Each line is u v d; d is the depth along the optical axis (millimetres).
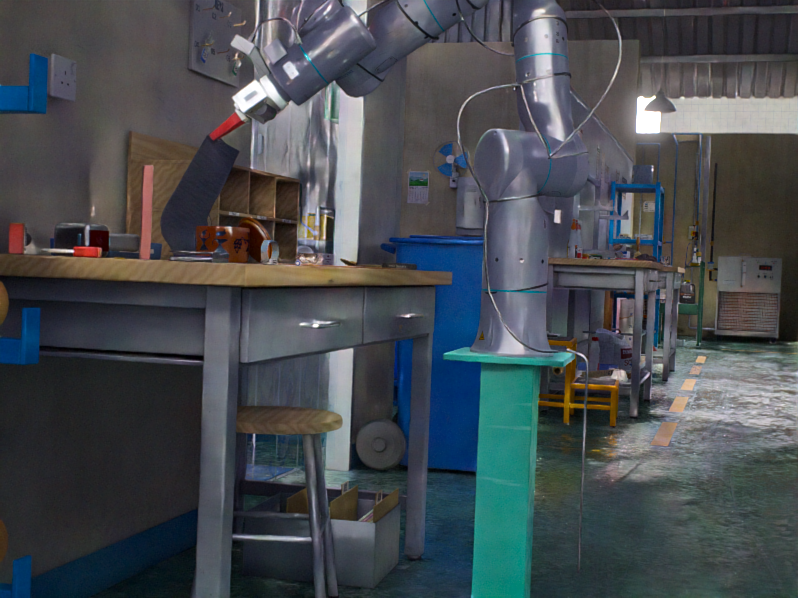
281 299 2082
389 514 3011
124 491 2862
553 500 4097
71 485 2631
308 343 2225
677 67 16088
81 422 2658
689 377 9526
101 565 2762
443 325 4498
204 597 1927
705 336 16483
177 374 3103
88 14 2610
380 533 2924
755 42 15390
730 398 7948
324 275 2216
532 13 2271
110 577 2805
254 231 2184
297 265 2271
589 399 6561
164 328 2006
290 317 2128
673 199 16579
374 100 4635
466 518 3739
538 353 2194
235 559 3109
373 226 4699
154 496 3012
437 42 13346
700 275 14149
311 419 2542
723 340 15755
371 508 3154
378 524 2899
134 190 2776
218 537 1918
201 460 1925
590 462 4967
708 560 3317
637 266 6530
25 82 2395
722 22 15083
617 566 3202
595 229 8952
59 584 2593
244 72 3427
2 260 1989
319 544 2489
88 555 2704
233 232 2128
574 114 8044
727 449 5525
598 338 7138
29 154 2419
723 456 5298
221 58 3246
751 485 4573
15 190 2378
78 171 2598
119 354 2050
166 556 3080
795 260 16140
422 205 13152
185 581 2879
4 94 1683
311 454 2510
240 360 1955
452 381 4500
